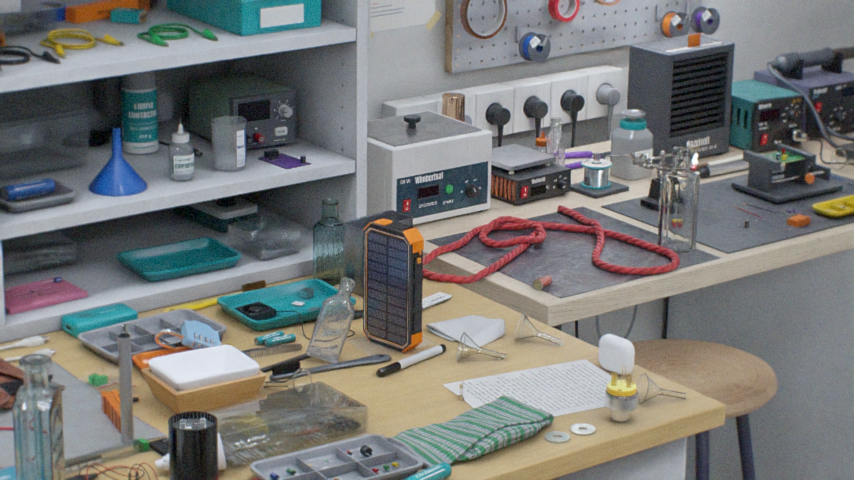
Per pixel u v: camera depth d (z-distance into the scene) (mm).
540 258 3070
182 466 2172
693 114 3569
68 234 3077
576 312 2914
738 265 3096
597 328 3846
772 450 3826
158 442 2393
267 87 3045
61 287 2827
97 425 2448
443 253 3089
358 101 2962
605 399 2482
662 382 2611
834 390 3671
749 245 3139
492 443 2374
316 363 2654
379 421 2477
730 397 3276
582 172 3516
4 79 2615
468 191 3246
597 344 3927
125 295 2824
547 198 3367
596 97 3705
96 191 2806
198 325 2665
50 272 2911
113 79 3063
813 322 3684
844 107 3763
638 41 3758
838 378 3658
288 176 2923
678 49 3526
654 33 3784
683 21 3725
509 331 2777
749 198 3375
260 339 2710
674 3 3788
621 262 3058
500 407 2484
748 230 3210
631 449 2462
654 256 3087
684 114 3568
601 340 2639
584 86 3678
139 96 2968
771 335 3775
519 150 3419
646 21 3758
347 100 2980
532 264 3042
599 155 3397
